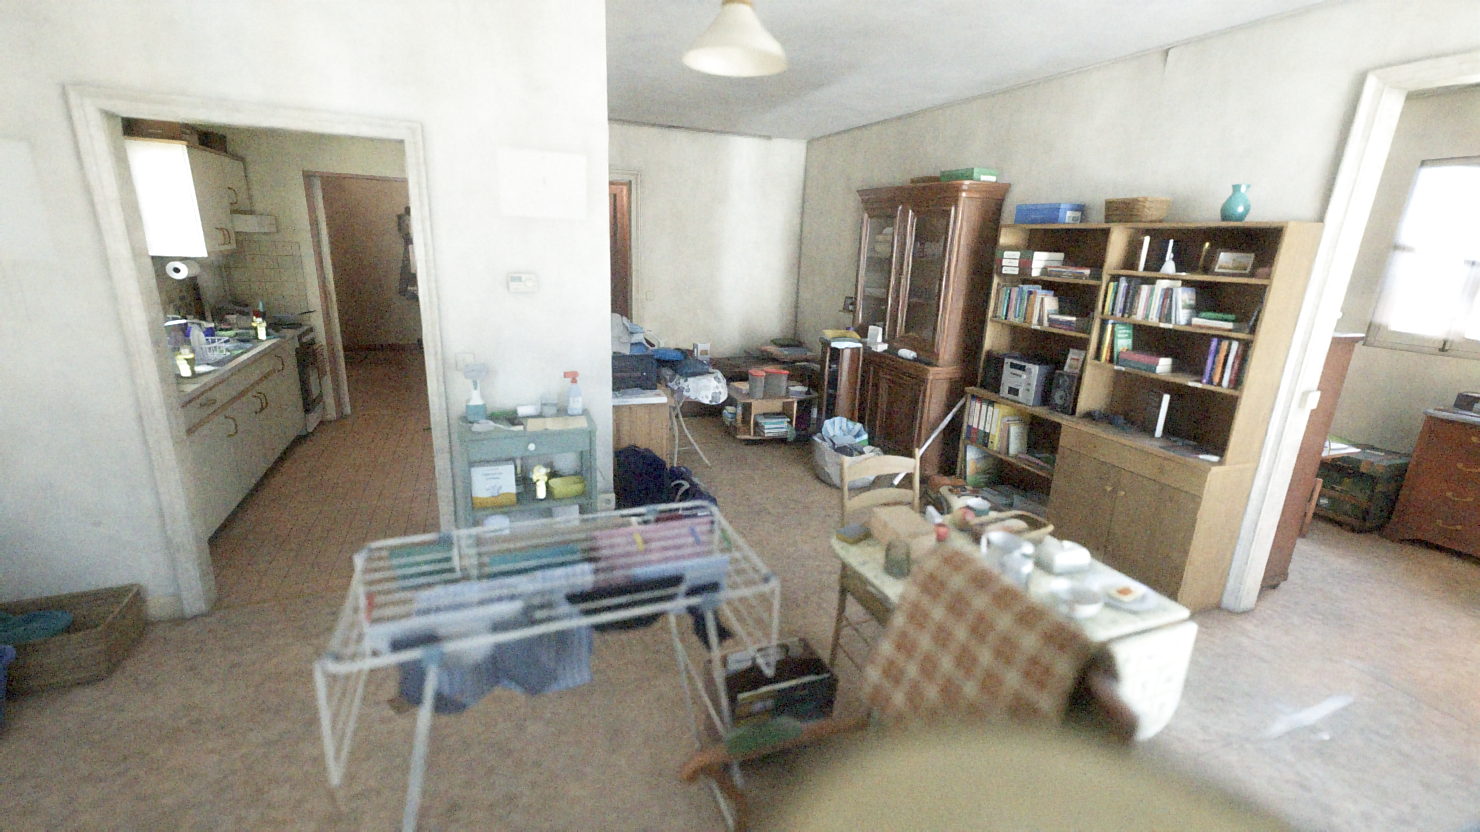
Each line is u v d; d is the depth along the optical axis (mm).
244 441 3907
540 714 2383
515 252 3024
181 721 2305
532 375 3199
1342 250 2805
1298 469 3271
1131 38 3322
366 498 4174
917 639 1328
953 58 3761
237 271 5230
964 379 4724
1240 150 3127
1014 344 4458
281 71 2542
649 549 1844
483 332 3061
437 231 2880
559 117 2948
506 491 3021
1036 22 3126
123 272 2509
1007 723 321
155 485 2736
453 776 2107
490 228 2958
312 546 3541
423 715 1298
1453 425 3933
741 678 2184
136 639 2723
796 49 3696
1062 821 356
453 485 3193
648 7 3120
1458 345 4262
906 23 3197
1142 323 3352
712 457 5203
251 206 5163
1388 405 4571
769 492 4534
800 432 5672
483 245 2965
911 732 314
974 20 3124
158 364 2633
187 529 2807
